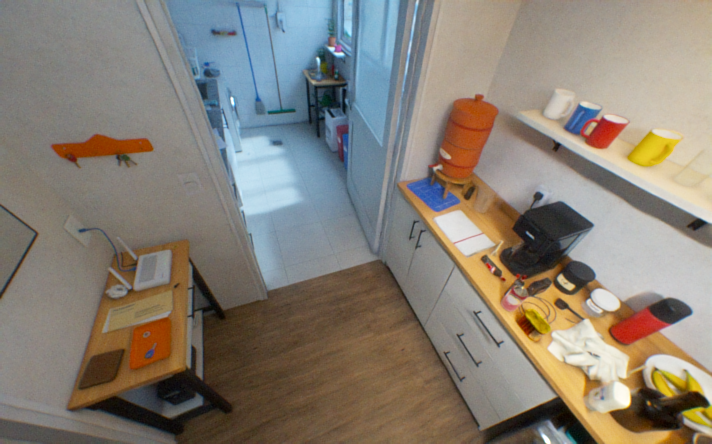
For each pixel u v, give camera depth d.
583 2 1.106
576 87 1.180
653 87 0.980
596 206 1.212
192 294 1.328
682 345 1.077
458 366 1.655
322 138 3.962
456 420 1.672
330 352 1.894
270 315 2.046
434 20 1.200
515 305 1.149
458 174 1.575
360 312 2.121
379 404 1.699
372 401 1.707
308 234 2.643
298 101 4.031
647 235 1.080
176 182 1.263
